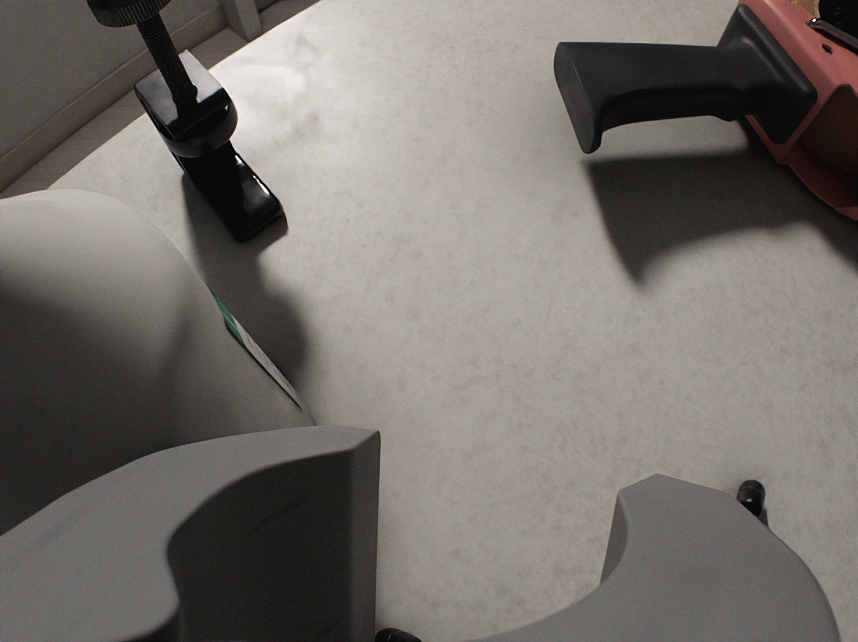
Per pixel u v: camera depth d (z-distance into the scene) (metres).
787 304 0.231
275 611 0.081
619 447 0.212
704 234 0.243
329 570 0.093
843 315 0.229
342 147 0.261
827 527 0.198
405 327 0.230
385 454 0.213
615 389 0.220
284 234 0.246
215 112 0.190
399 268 0.239
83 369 0.081
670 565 0.056
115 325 0.086
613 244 0.242
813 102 0.213
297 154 0.260
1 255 0.074
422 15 0.293
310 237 0.245
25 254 0.077
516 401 0.219
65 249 0.084
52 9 1.265
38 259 0.079
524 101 0.270
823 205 0.249
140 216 0.104
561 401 0.219
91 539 0.051
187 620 0.057
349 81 0.276
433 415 0.218
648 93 0.216
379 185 0.253
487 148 0.260
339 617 0.098
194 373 0.099
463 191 0.251
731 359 0.223
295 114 0.269
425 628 0.191
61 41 1.358
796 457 0.208
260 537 0.076
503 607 0.193
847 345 0.224
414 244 0.243
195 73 0.190
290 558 0.083
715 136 0.263
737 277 0.236
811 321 0.228
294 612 0.086
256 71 0.281
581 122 0.221
